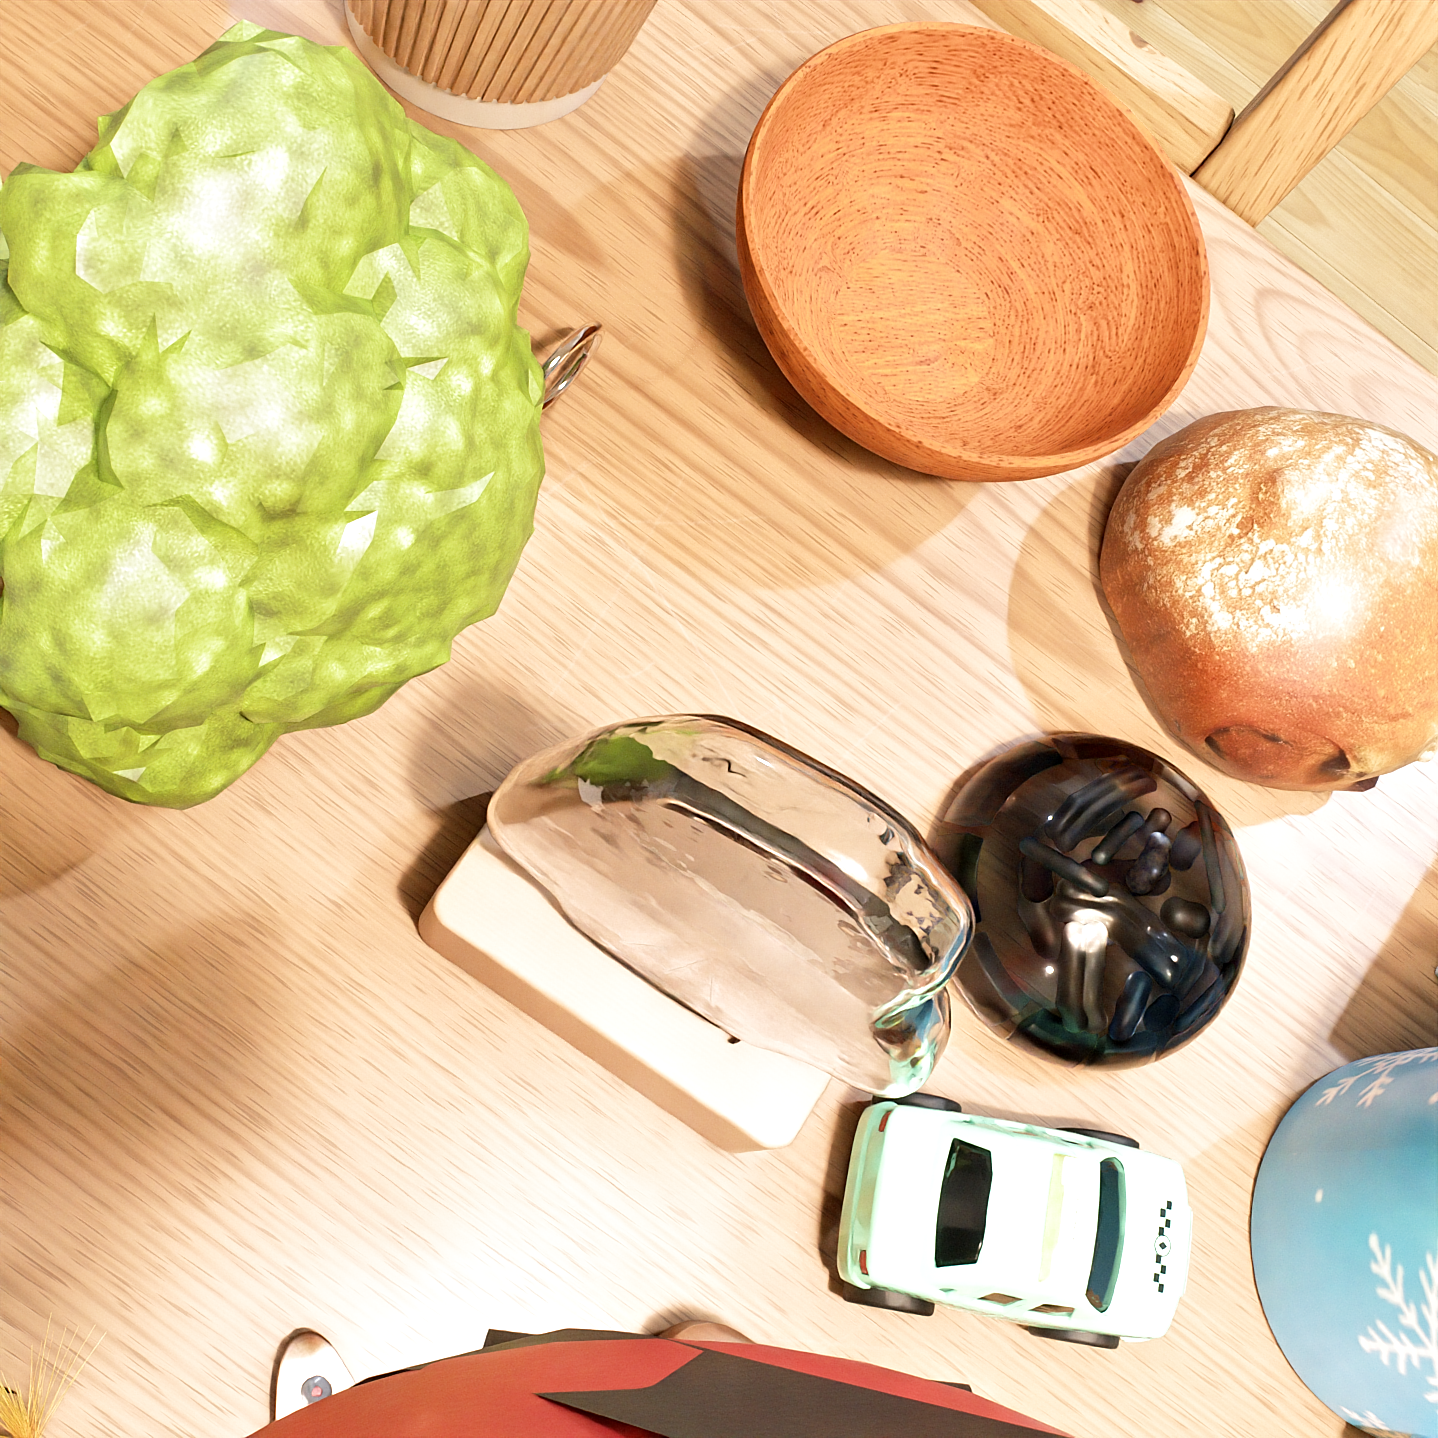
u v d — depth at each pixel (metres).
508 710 0.395
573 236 0.432
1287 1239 0.395
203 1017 0.359
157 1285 0.343
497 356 0.300
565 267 0.429
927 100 0.433
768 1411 0.080
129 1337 0.339
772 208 0.418
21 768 0.362
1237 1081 0.421
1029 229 0.449
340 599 0.288
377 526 0.285
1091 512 0.453
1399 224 1.455
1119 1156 0.372
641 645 0.408
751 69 0.461
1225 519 0.408
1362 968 0.439
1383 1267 0.361
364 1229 0.357
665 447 0.424
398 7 0.389
